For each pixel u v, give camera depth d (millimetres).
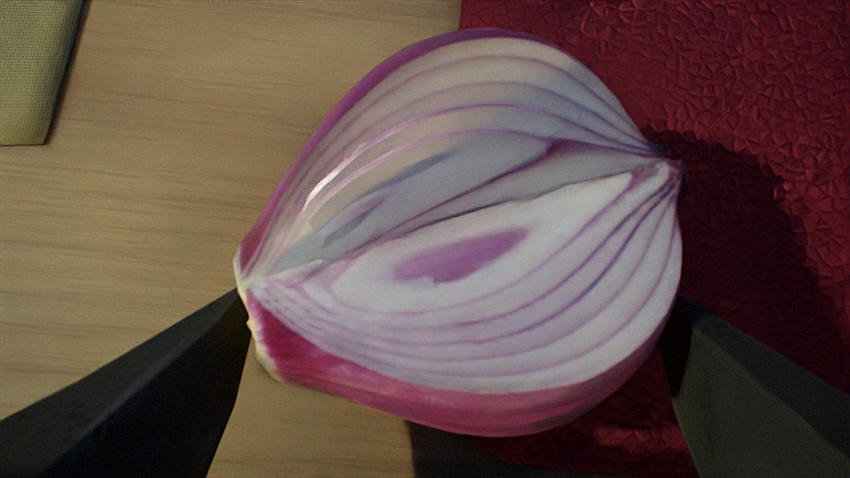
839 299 161
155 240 157
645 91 166
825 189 165
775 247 162
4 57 160
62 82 161
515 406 96
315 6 168
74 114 160
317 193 107
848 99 169
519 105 110
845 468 75
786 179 165
